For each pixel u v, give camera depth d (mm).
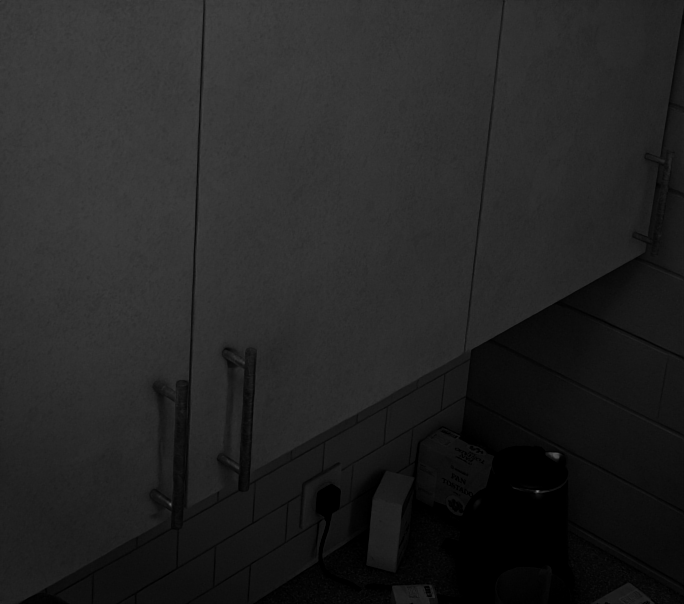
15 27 1169
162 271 1385
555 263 1981
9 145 1199
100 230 1307
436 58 1629
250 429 1489
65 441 1350
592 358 2329
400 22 1559
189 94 1344
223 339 1484
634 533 2347
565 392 2381
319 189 1534
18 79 1187
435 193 1705
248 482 1513
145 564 1987
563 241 1980
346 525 2351
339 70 1502
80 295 1311
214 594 2129
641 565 2351
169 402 1447
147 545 1979
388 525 2272
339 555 2328
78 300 1311
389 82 1574
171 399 1404
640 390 2278
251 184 1448
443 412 2485
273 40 1411
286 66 1437
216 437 1521
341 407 1683
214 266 1440
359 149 1568
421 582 2282
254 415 1560
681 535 2283
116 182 1305
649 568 2343
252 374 1466
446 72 1651
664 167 2074
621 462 2333
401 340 1740
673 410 2243
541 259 1947
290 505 2213
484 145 1757
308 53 1457
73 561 1406
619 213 2085
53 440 1337
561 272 2001
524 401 2446
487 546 2219
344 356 1658
